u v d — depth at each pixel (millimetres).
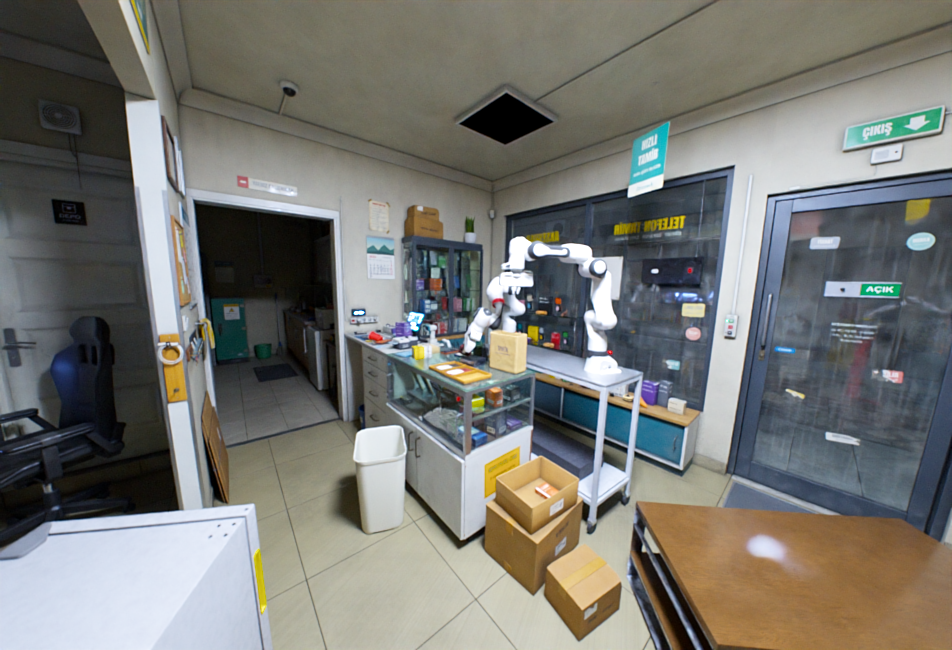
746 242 2111
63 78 1735
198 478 1571
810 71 1742
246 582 766
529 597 1380
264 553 1573
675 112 2259
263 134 2403
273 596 1353
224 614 672
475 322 1858
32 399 1838
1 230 1692
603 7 1411
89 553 643
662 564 1381
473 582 1449
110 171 1906
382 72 1902
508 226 3954
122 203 1996
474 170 3555
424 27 1554
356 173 2903
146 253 1354
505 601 1361
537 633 1231
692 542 1184
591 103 2184
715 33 1530
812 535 1209
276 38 1631
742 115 2067
